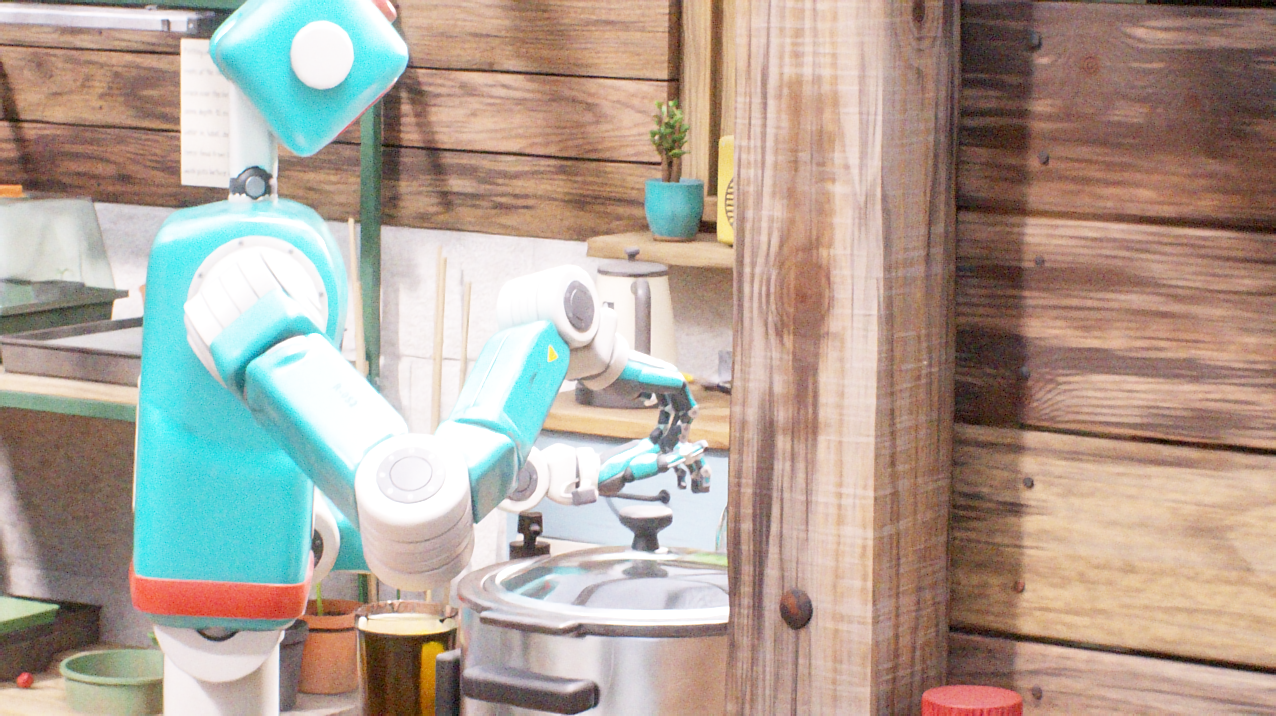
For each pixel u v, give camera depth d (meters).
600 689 2.510
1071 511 2.208
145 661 5.926
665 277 5.351
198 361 2.905
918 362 2.194
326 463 2.715
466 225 5.869
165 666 3.001
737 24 2.181
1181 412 2.163
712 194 5.674
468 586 2.612
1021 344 2.213
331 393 2.741
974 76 2.215
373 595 5.774
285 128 2.900
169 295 2.898
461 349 5.758
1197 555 2.167
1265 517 2.143
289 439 2.757
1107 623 2.202
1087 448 2.198
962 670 2.256
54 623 6.031
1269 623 2.148
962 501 2.246
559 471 3.258
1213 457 2.157
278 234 2.898
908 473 2.194
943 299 2.215
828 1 2.146
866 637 2.174
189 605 2.919
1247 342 2.137
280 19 2.885
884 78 2.137
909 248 2.174
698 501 5.191
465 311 5.748
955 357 2.238
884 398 2.163
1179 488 2.169
